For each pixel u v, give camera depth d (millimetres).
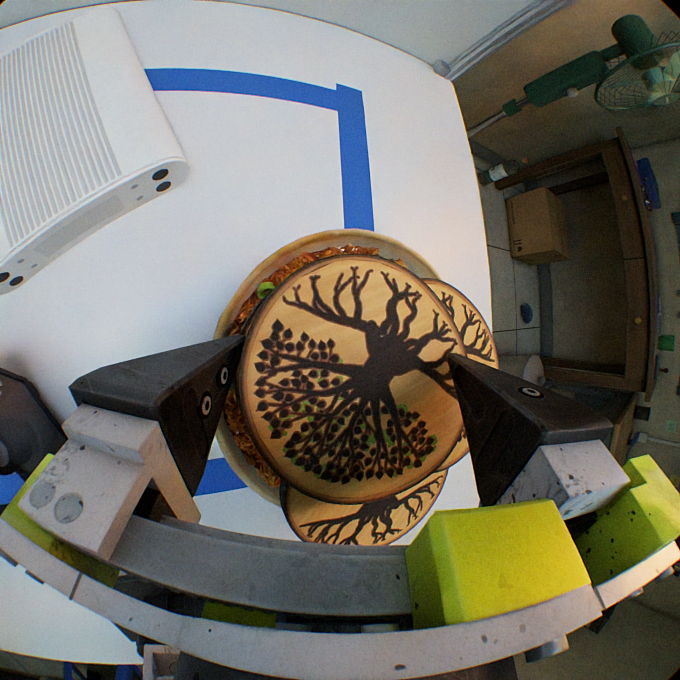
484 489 66
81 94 101
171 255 181
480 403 78
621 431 839
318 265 97
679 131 505
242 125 192
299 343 94
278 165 208
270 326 91
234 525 208
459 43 229
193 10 148
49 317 143
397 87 256
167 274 181
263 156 202
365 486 96
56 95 92
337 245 185
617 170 755
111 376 53
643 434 1001
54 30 69
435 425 106
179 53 156
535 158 1271
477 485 70
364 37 233
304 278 96
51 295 142
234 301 149
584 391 1372
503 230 1478
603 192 1114
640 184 737
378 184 249
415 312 107
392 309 104
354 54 230
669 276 845
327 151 225
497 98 846
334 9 191
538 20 142
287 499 107
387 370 102
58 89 91
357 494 95
